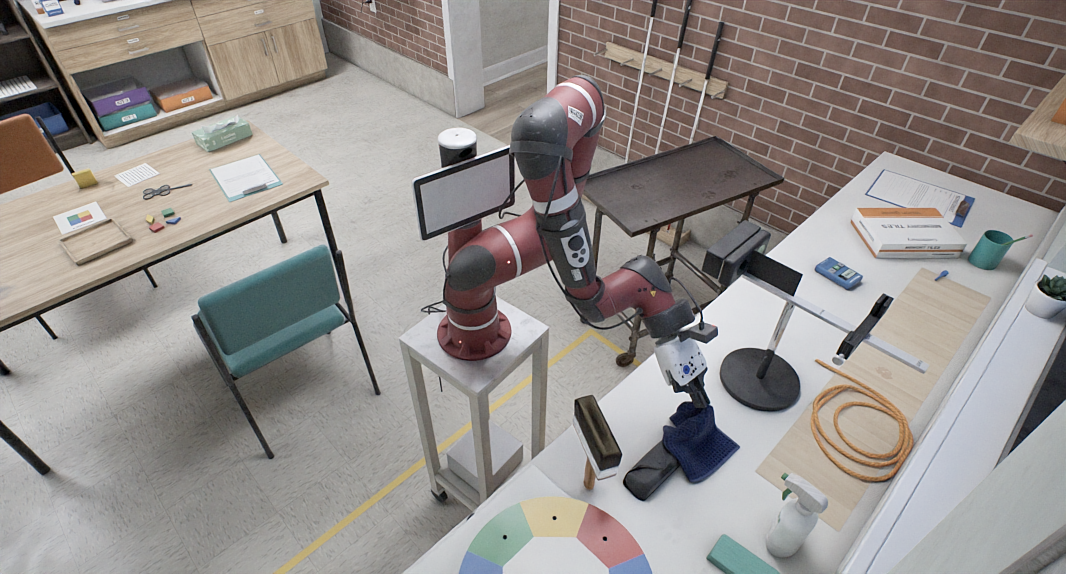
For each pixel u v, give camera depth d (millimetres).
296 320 2159
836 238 1985
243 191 2483
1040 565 312
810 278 1837
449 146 1218
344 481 2322
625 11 3046
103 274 2117
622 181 2410
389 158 4147
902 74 2278
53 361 2788
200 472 2355
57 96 4329
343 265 2121
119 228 2299
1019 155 2132
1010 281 1821
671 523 1262
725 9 2660
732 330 1676
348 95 4903
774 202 2947
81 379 2707
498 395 2625
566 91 1071
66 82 4126
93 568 2081
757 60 2665
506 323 1669
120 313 3023
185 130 4471
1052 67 1954
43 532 2178
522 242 1364
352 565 2083
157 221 2353
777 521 1169
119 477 2341
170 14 4070
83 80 4389
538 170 1042
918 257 1902
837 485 1322
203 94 4545
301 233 3512
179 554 2115
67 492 2295
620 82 3290
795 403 1489
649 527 1255
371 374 2550
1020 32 1970
